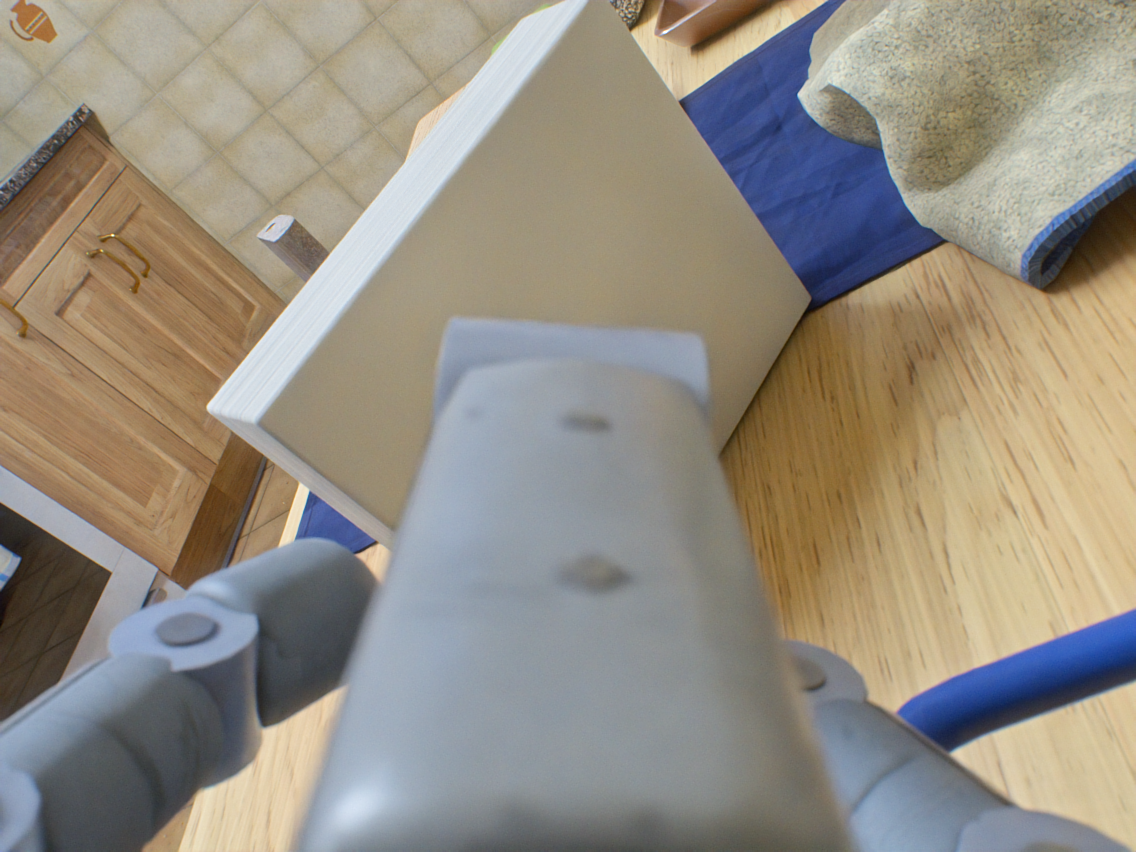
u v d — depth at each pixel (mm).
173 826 1769
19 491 1873
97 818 87
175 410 2358
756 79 457
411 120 2535
